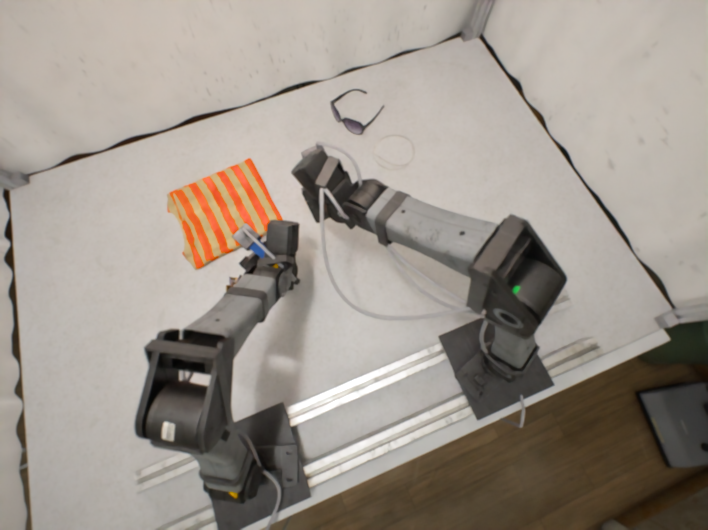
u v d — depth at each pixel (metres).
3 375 0.719
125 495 0.673
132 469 0.687
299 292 0.801
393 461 0.686
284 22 0.825
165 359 0.353
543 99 0.924
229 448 0.421
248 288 0.489
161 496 0.671
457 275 0.807
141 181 0.908
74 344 0.771
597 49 0.734
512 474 1.359
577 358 0.703
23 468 1.387
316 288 0.803
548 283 0.357
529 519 1.310
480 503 1.330
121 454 0.697
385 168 0.907
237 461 0.459
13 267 1.688
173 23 0.730
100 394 0.735
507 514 1.316
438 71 1.013
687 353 1.256
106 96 0.821
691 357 1.254
